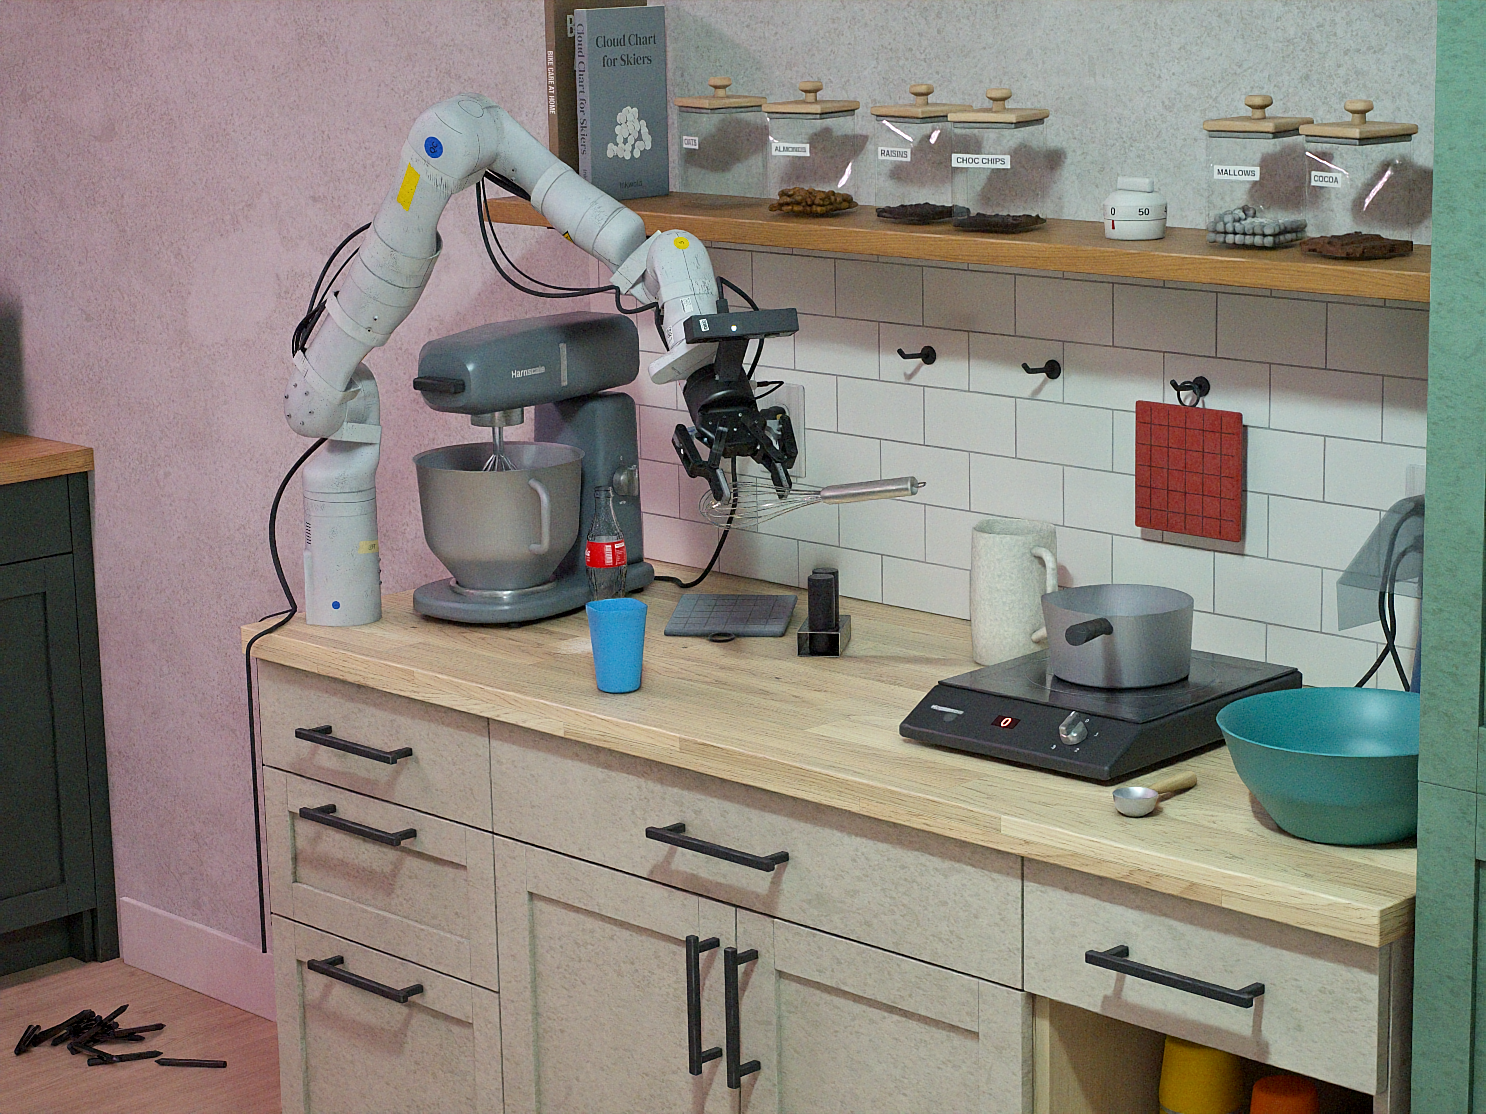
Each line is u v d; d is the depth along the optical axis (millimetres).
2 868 5288
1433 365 2668
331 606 3920
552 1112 3695
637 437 4267
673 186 4149
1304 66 3404
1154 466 3593
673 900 3463
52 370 5322
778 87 3981
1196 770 3196
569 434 4047
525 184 3668
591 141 3978
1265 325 3486
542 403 3929
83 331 5233
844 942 3277
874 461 3953
